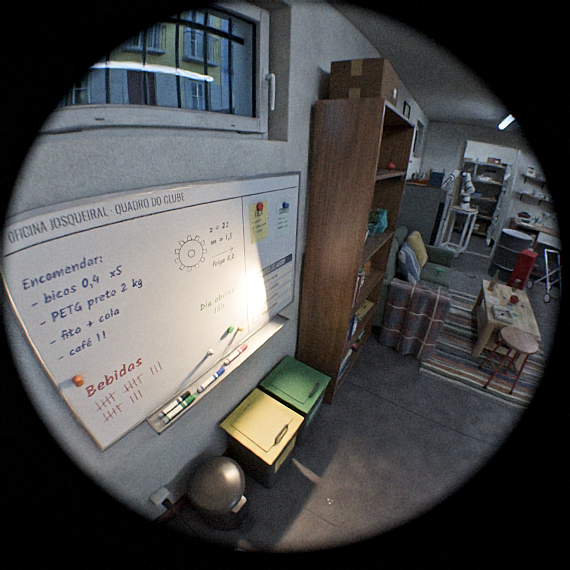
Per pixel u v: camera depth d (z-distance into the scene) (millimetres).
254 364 1259
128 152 510
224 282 872
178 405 791
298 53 852
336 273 1254
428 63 1486
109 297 552
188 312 773
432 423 1507
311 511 1081
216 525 923
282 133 966
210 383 873
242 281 955
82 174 448
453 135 3881
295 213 1136
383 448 1379
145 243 593
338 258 1215
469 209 3940
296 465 1301
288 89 881
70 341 496
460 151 3904
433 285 2354
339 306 1318
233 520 916
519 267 2857
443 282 2435
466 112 2840
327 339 1456
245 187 824
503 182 4667
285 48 820
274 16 783
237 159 782
